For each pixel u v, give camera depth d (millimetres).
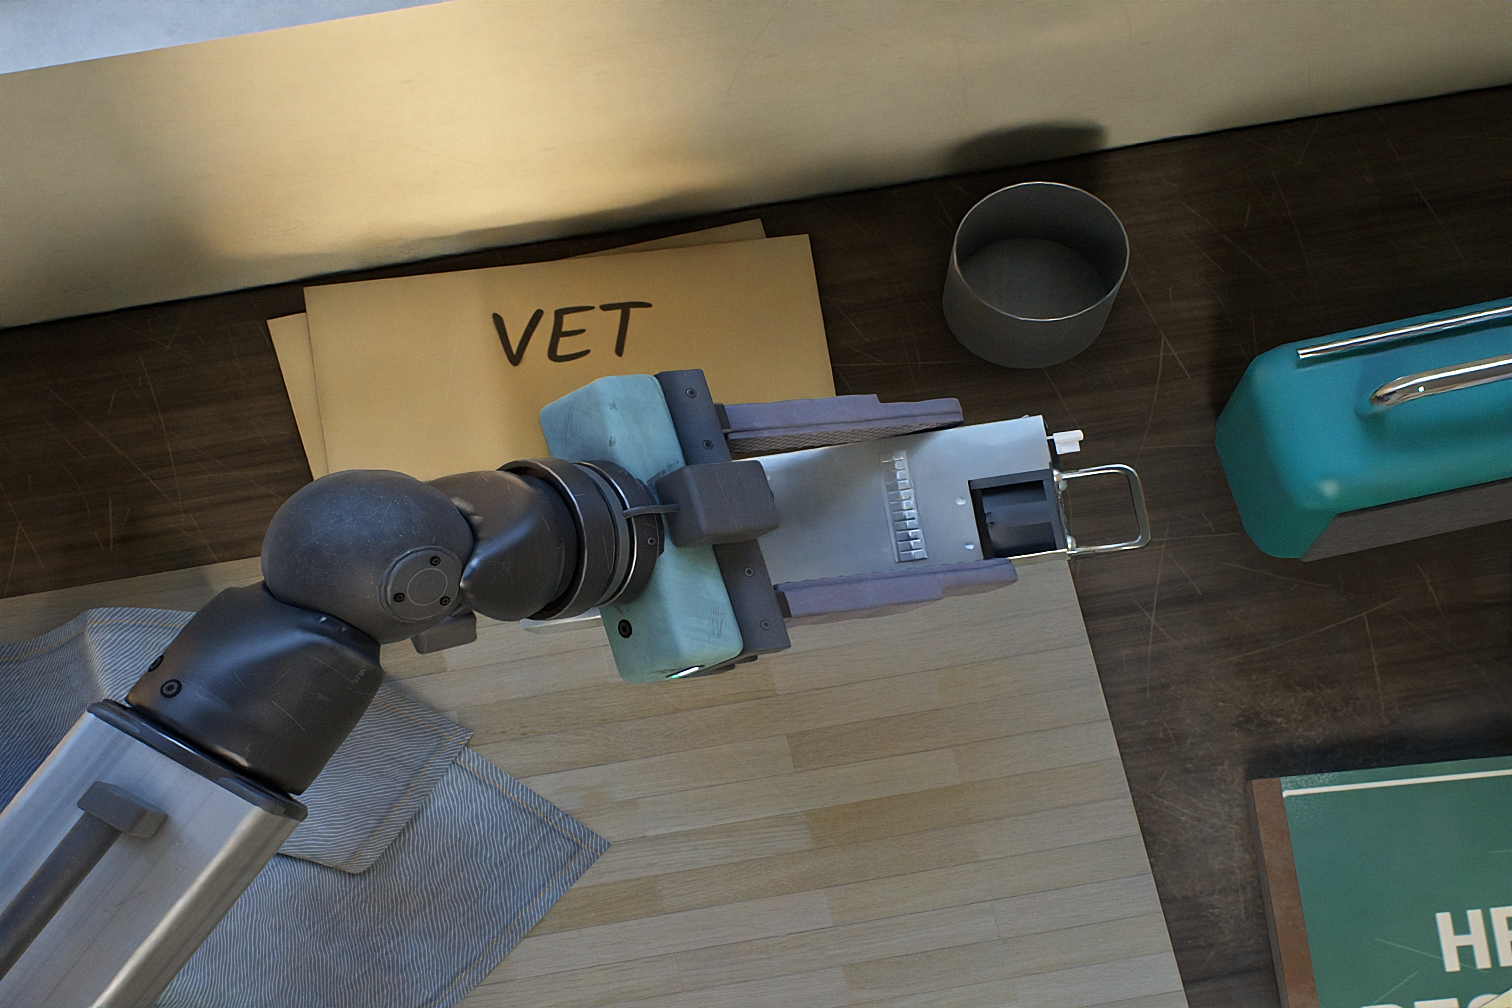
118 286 1696
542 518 1380
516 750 1681
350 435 1709
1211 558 1699
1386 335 1554
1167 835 1672
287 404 1718
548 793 1677
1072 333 1661
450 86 1491
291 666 1338
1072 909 1664
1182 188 1737
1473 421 1553
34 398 1720
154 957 1328
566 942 1662
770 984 1658
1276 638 1691
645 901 1666
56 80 1404
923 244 1732
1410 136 1742
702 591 1422
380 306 1722
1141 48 1598
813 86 1573
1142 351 1720
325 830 1656
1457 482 1560
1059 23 1544
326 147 1543
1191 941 1661
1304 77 1684
